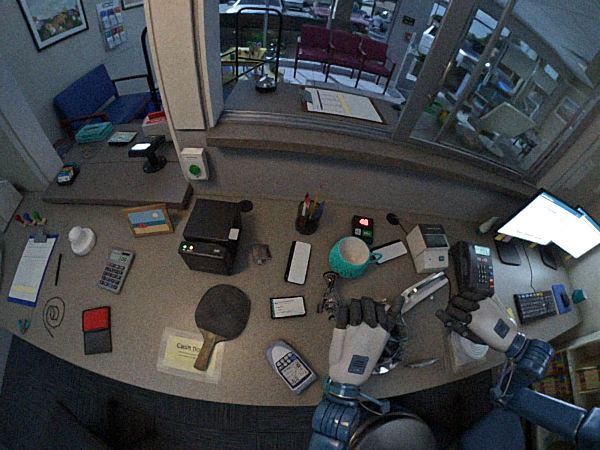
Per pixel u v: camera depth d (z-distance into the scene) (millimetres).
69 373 824
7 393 532
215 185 788
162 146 865
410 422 812
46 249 565
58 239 605
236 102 682
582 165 545
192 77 438
